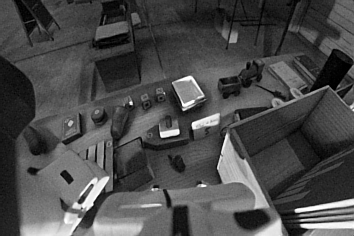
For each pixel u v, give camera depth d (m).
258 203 0.233
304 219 0.188
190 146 0.474
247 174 0.250
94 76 1.747
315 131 0.467
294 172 0.436
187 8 3.263
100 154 0.405
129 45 1.373
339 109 0.375
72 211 0.168
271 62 0.798
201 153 0.464
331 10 2.386
